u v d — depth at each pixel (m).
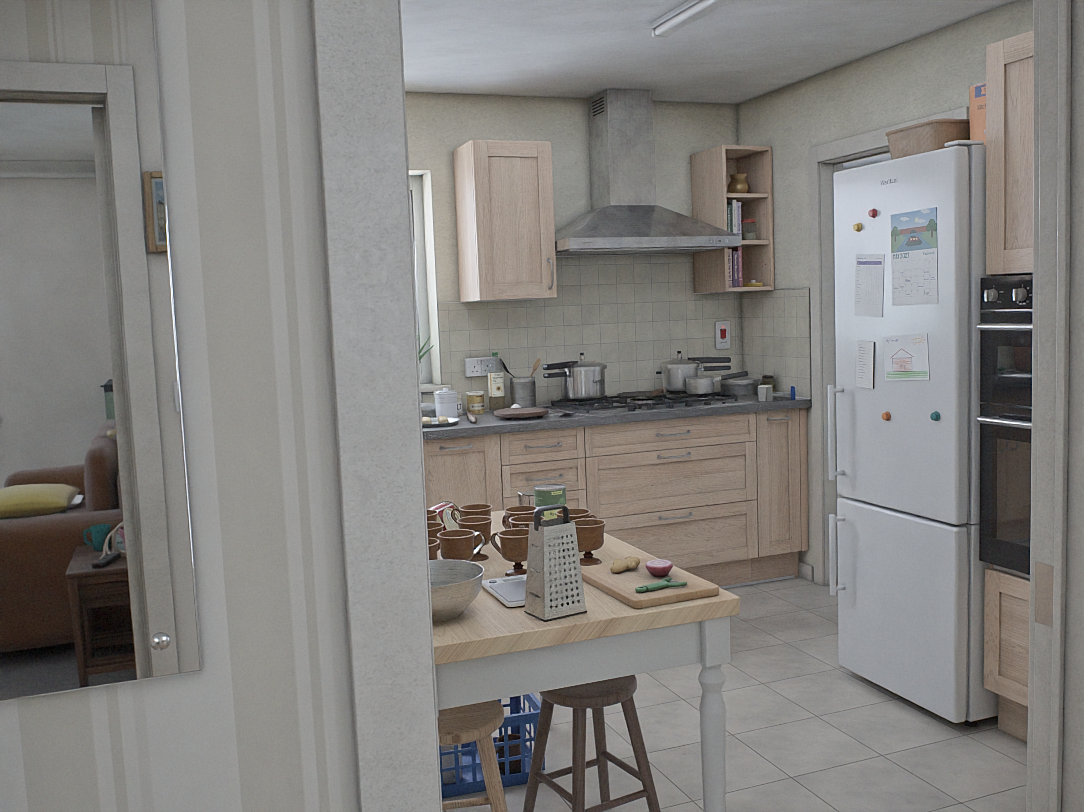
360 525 0.838
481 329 4.904
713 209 5.062
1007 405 3.029
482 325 4.904
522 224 4.616
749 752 3.125
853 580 3.599
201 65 0.780
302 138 0.811
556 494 3.002
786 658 3.927
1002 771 2.925
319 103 0.801
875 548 3.472
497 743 2.941
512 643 2.048
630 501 4.631
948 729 3.225
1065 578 1.246
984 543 3.097
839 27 3.849
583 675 2.156
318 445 0.835
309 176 0.816
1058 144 1.200
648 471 4.653
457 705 2.059
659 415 4.599
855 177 3.430
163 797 0.813
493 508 4.389
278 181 0.807
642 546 4.673
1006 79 2.924
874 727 3.265
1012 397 2.953
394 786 0.867
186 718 0.815
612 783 2.959
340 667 0.857
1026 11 3.526
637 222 4.755
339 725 0.860
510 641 2.046
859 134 4.416
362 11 0.806
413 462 0.850
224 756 0.828
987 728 3.218
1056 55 1.205
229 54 0.787
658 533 4.697
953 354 3.062
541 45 3.955
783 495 4.928
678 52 4.151
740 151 5.057
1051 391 1.249
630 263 5.159
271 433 0.821
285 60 0.802
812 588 4.853
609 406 4.639
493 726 2.344
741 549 4.857
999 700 3.197
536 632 2.065
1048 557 1.271
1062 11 1.180
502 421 4.457
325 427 0.836
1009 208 2.950
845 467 3.597
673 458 4.686
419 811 0.877
